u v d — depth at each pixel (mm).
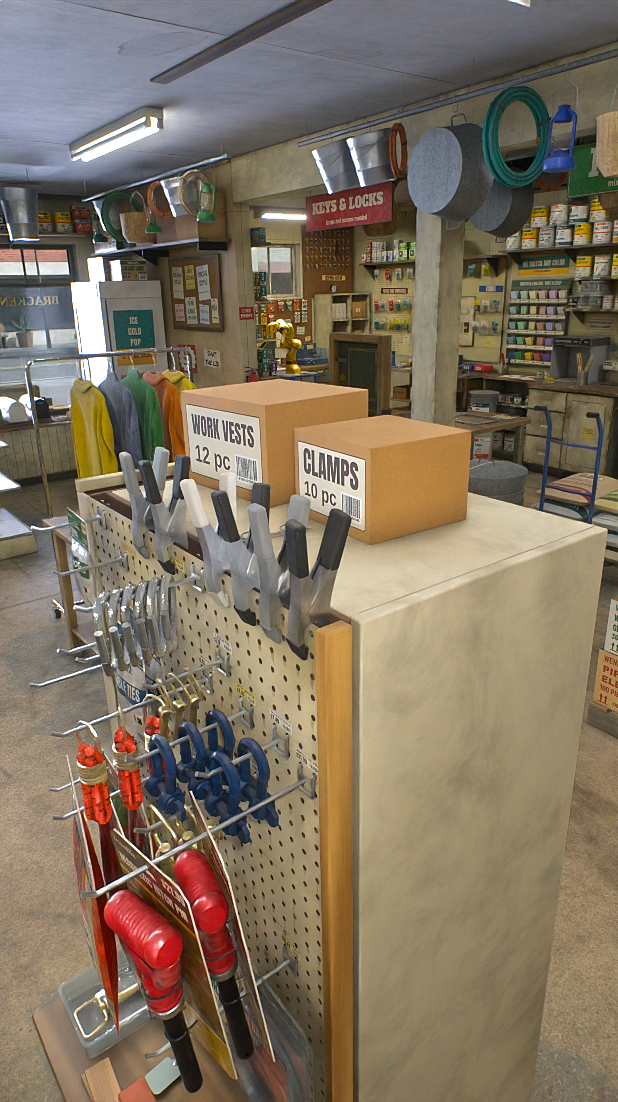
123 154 5148
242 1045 832
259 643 816
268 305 8904
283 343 8232
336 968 852
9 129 4289
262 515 701
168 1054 1318
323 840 786
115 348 6593
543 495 4499
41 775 2870
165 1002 728
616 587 4494
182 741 829
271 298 8956
